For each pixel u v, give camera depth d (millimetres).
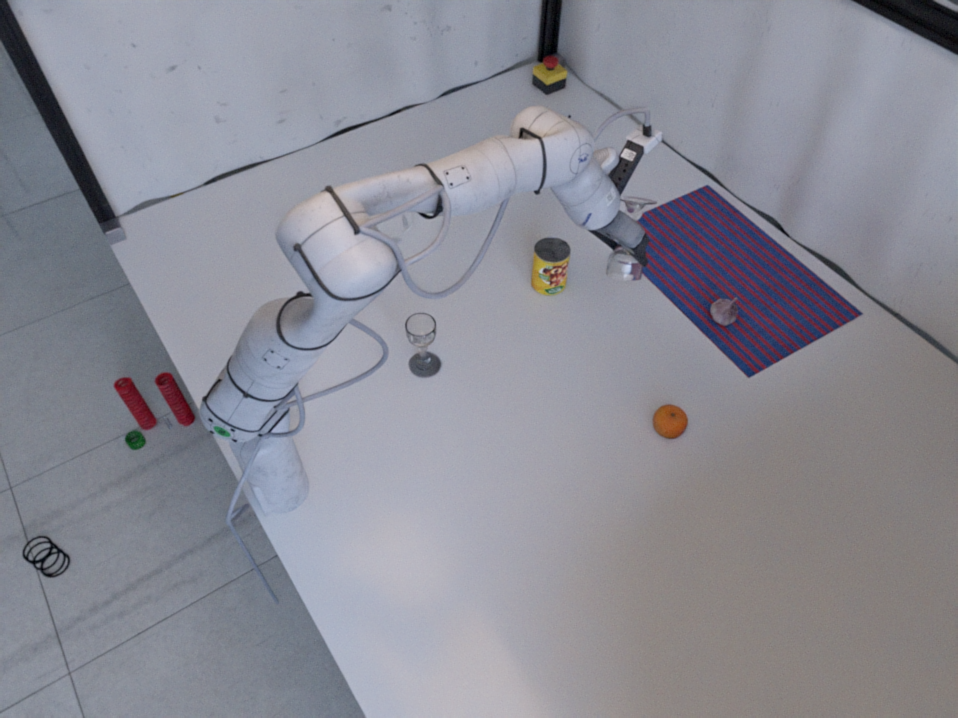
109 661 1812
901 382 1460
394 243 730
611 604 1185
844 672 1126
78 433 2204
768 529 1267
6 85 3285
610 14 1887
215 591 1921
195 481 2112
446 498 1294
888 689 1112
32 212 2786
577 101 2024
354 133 1924
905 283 1523
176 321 1530
